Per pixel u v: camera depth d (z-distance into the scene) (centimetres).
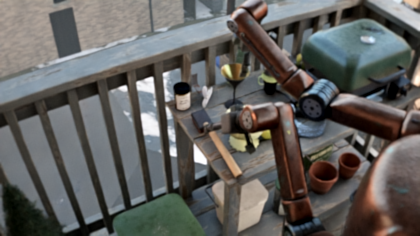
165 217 180.0
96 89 164.3
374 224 81.5
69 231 205.0
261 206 191.7
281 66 125.5
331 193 214.3
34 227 146.3
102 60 157.7
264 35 126.9
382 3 196.6
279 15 184.2
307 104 123.5
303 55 171.1
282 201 114.2
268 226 199.8
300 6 191.4
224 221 165.0
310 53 166.9
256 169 147.1
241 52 152.9
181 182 202.9
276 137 113.7
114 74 156.3
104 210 203.1
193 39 168.4
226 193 152.4
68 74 151.2
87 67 154.3
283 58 126.5
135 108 175.3
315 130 161.9
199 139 158.5
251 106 109.3
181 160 193.1
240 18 126.1
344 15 212.4
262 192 189.9
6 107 140.6
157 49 163.0
